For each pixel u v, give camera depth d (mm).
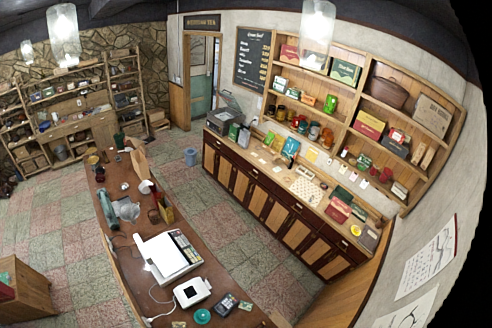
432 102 556
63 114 3056
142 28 3135
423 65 610
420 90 695
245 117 2518
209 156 2797
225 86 2637
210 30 2413
